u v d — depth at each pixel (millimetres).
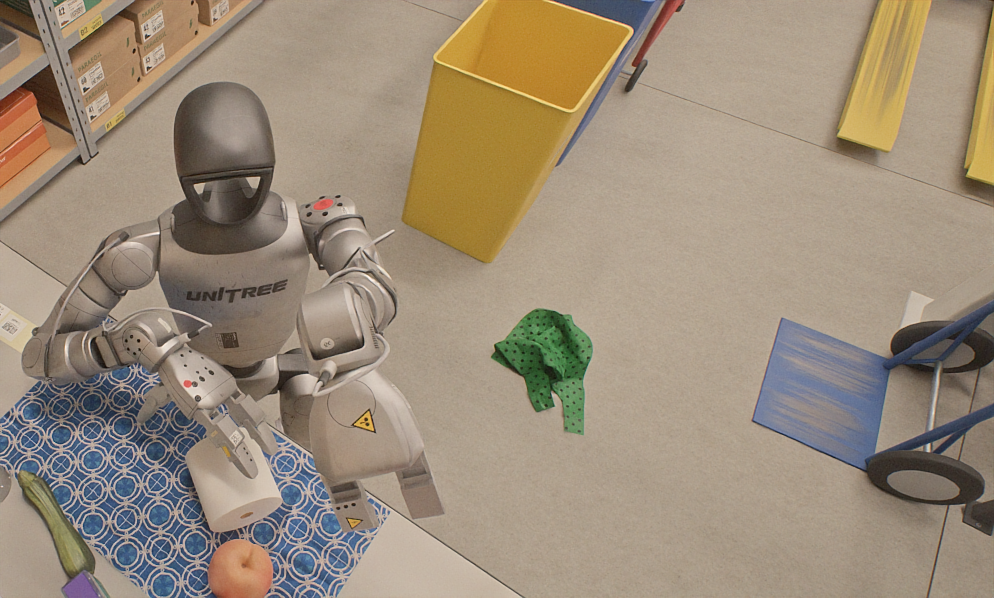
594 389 1886
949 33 2609
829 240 2114
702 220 2188
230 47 2838
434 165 1967
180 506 866
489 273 2124
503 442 1818
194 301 859
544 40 1878
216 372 773
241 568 753
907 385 1837
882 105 2304
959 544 1610
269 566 764
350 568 811
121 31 2349
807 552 1621
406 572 807
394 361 1973
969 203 2160
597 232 2187
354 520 514
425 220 2174
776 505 1685
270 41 2844
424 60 2714
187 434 920
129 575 823
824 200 2202
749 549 1632
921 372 1855
